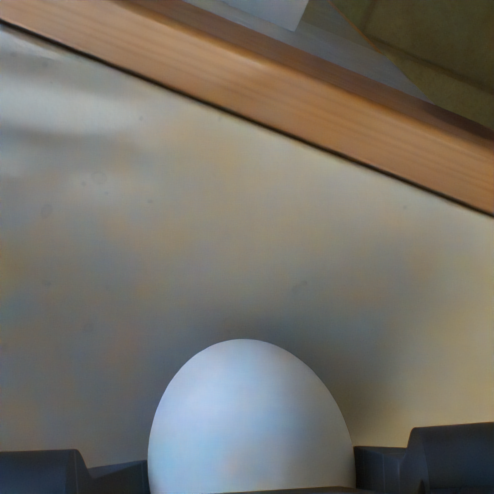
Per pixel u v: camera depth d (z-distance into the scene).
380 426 0.321
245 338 0.308
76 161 0.287
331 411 0.284
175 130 0.287
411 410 0.321
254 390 0.275
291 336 0.309
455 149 0.298
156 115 0.286
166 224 0.295
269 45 0.302
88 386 0.306
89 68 0.280
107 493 0.261
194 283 0.301
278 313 0.307
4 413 0.306
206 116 0.287
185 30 0.281
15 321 0.298
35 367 0.303
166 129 0.287
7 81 0.279
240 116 0.290
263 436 0.272
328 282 0.305
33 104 0.281
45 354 0.302
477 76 1.250
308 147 0.294
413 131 0.295
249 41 0.295
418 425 0.322
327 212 0.299
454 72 1.246
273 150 0.292
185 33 0.281
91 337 0.302
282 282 0.304
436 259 0.307
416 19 1.222
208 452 0.273
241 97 0.287
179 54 0.282
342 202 0.299
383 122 0.293
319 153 0.294
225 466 0.272
